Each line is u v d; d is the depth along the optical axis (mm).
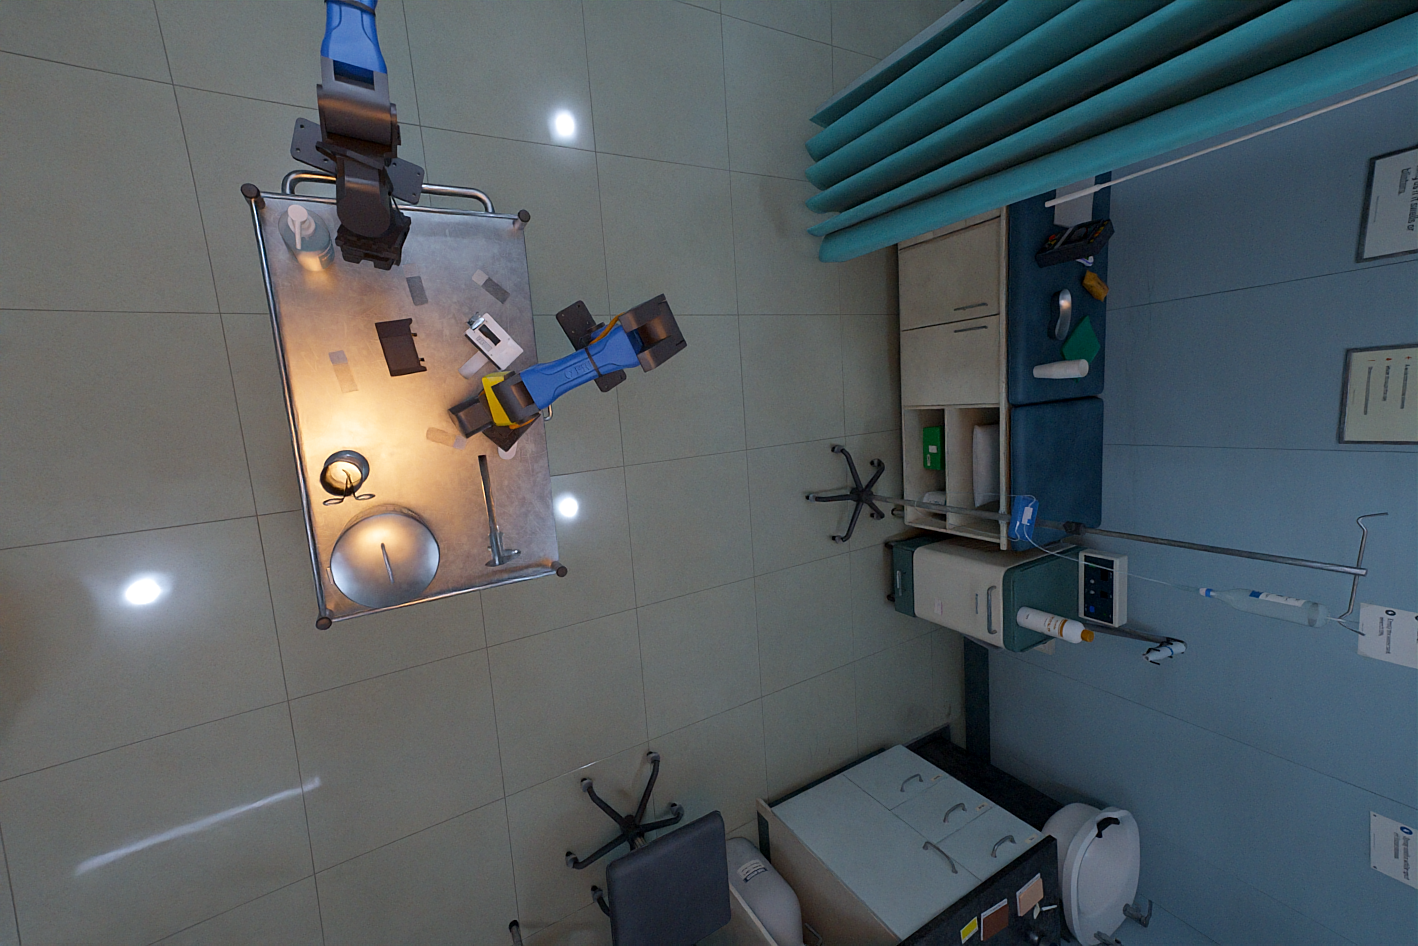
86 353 1494
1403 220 1828
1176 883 2579
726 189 2352
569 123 2029
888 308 2842
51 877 1549
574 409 2114
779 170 2470
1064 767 2924
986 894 2092
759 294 2469
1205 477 2285
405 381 1066
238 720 1701
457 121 1859
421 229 1061
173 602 1610
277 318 935
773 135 2441
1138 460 2469
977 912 2072
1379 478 1924
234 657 1684
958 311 2453
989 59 1516
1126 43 1276
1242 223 2117
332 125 650
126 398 1534
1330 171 1939
